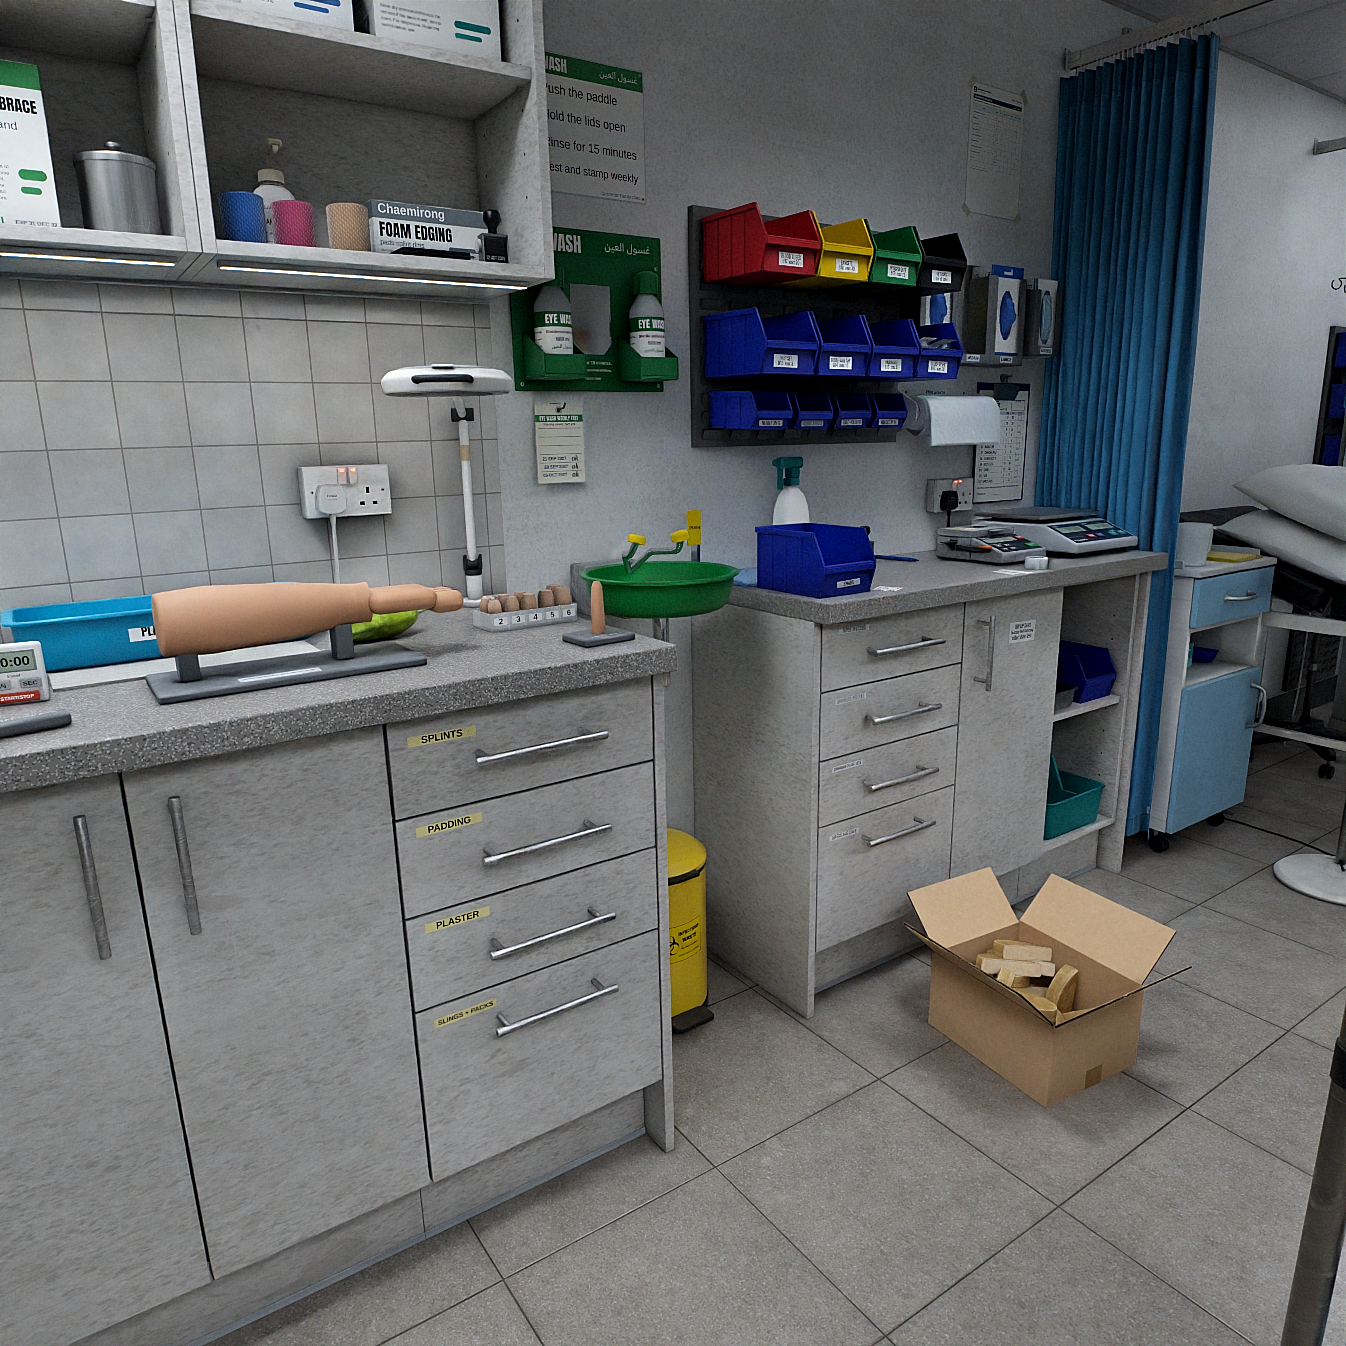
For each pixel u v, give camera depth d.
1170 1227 1.470
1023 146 2.472
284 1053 1.229
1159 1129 1.682
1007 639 2.165
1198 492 3.286
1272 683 3.900
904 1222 1.496
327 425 1.633
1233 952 2.245
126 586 1.508
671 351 1.997
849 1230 1.484
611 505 1.988
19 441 1.393
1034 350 2.502
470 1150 1.422
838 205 2.170
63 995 1.068
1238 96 2.978
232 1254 1.240
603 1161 1.639
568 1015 1.477
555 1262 1.437
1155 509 2.531
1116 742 2.573
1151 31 2.308
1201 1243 1.439
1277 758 3.553
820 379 2.151
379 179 1.581
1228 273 3.134
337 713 1.143
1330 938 2.293
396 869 1.268
